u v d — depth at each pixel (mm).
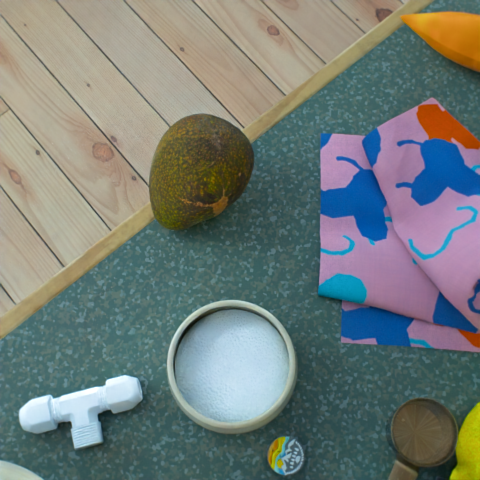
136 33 1617
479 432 408
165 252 502
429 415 461
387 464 454
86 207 1486
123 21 1628
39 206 1489
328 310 486
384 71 544
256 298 490
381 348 477
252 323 445
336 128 530
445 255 457
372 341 478
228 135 444
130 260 501
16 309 491
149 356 479
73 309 490
